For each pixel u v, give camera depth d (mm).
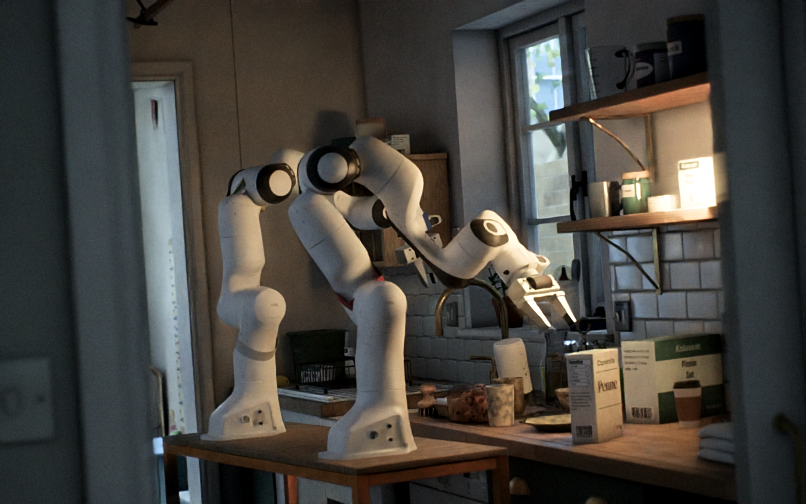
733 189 2099
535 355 5140
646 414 3982
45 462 1730
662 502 3313
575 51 5195
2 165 1725
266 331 4285
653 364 3956
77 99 1733
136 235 1771
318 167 3621
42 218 1738
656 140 4369
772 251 2116
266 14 6361
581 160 5202
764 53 2122
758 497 2097
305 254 6385
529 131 5586
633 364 4008
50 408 1729
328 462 3597
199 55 6261
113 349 1739
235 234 4299
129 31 6169
